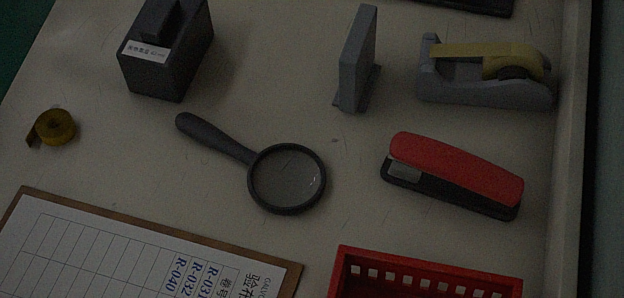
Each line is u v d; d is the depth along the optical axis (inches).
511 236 31.65
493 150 33.83
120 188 33.19
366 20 32.95
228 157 33.90
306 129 34.60
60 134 33.95
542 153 33.70
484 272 27.90
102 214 32.41
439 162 30.91
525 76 33.44
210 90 35.83
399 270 28.65
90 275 30.95
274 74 36.25
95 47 37.32
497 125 34.51
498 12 37.51
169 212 32.53
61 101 35.67
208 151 34.08
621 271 24.19
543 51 36.66
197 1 35.02
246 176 33.38
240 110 35.21
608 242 26.41
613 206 26.59
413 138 31.49
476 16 37.89
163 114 35.17
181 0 35.08
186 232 31.90
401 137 31.55
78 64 36.79
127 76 34.68
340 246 28.53
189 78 35.60
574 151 30.03
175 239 31.71
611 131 28.83
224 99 35.55
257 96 35.60
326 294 30.49
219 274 30.87
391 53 36.78
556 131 33.62
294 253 31.44
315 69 36.36
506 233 31.73
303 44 37.17
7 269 31.15
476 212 32.18
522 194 30.99
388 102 35.28
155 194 33.00
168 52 33.48
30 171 33.72
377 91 35.62
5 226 32.17
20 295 30.56
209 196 32.90
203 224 32.21
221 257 31.25
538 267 30.92
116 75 36.40
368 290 30.42
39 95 35.87
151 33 33.20
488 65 33.71
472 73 34.97
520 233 31.71
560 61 36.00
